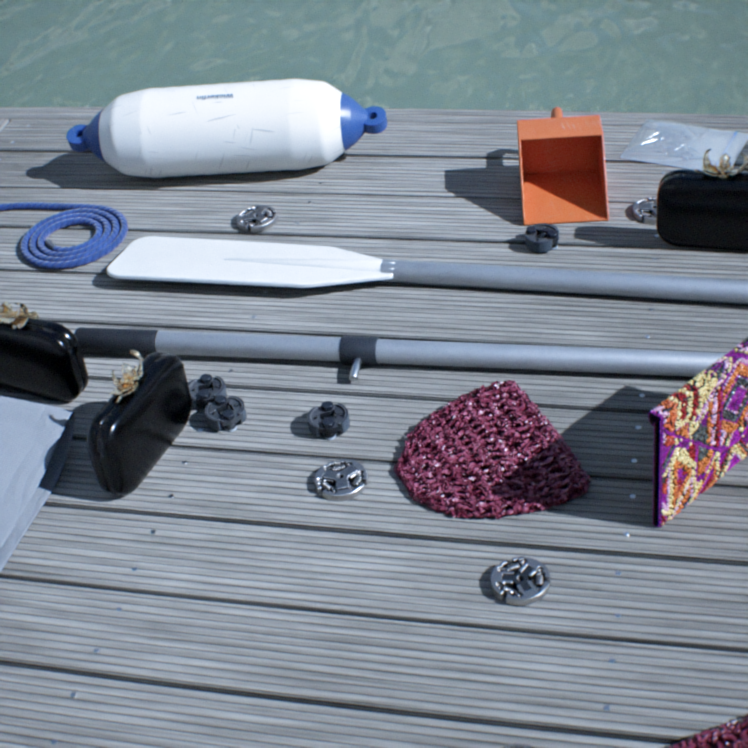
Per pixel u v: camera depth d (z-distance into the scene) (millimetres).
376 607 1527
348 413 1766
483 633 1482
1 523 1671
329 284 1995
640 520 1590
